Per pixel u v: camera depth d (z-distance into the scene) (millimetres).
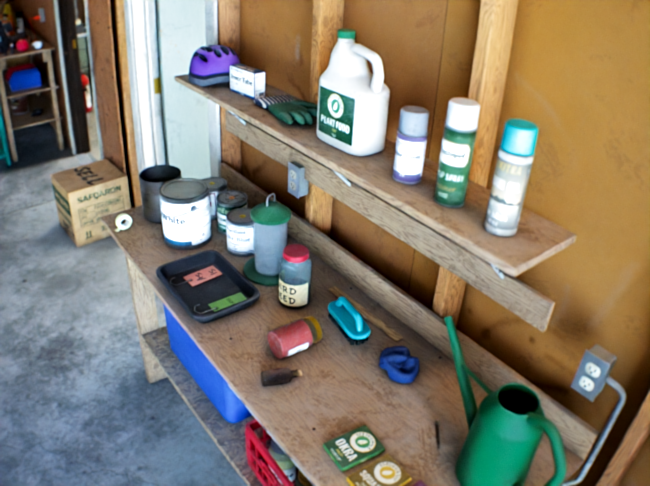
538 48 1154
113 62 3165
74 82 4378
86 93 4641
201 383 2098
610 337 1209
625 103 1030
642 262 1097
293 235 2005
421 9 1384
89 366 2590
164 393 2484
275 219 1684
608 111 1067
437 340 1539
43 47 4323
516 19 1174
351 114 1342
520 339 1440
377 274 1689
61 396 2412
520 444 1037
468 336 1599
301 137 1484
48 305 2956
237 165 2405
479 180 1358
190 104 3140
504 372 1363
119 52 3067
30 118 4616
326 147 1433
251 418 2018
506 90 1258
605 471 1201
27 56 5096
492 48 1168
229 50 1827
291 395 1385
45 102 4991
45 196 4027
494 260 1032
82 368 2575
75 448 2177
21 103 4665
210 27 2074
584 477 1236
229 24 2079
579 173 1167
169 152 3195
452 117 1096
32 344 2684
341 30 1335
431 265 1644
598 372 1104
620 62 1011
